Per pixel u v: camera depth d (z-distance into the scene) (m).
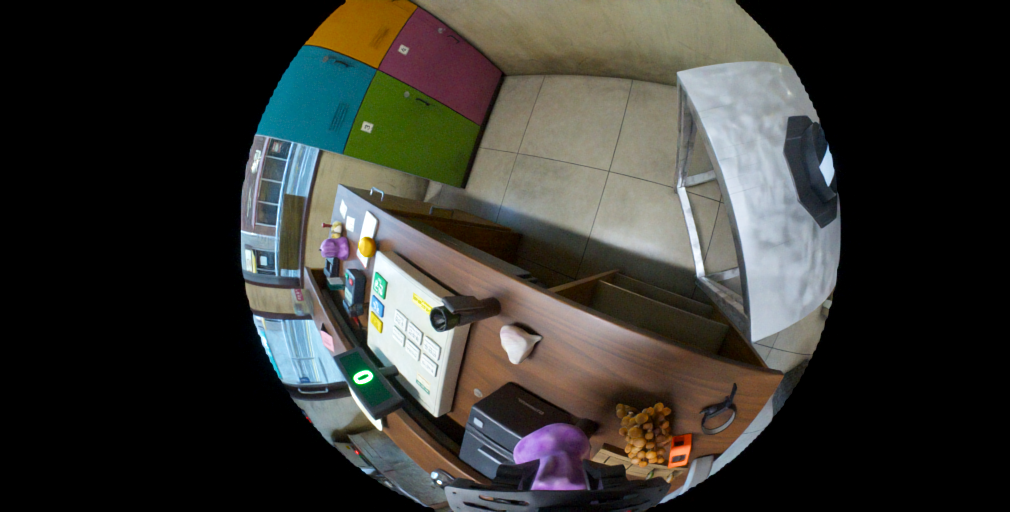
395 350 0.532
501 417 0.337
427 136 1.339
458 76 1.354
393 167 1.217
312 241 1.221
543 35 1.126
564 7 0.854
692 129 0.518
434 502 0.962
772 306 0.271
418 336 0.478
